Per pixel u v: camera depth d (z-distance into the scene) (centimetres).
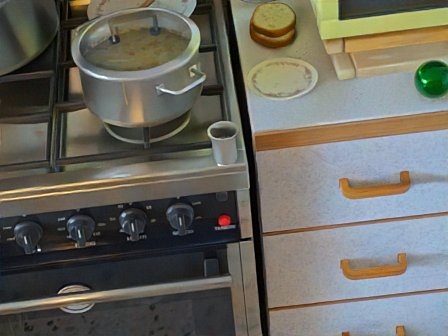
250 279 174.2
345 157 167.4
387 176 170.6
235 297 176.5
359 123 162.5
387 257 182.2
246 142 192.3
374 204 174.2
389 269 179.2
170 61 157.2
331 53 173.1
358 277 179.5
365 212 175.2
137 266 170.3
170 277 172.5
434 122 163.5
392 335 194.8
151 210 166.2
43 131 170.9
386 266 179.7
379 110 164.3
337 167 168.6
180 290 166.9
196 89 164.3
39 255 170.4
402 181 169.8
